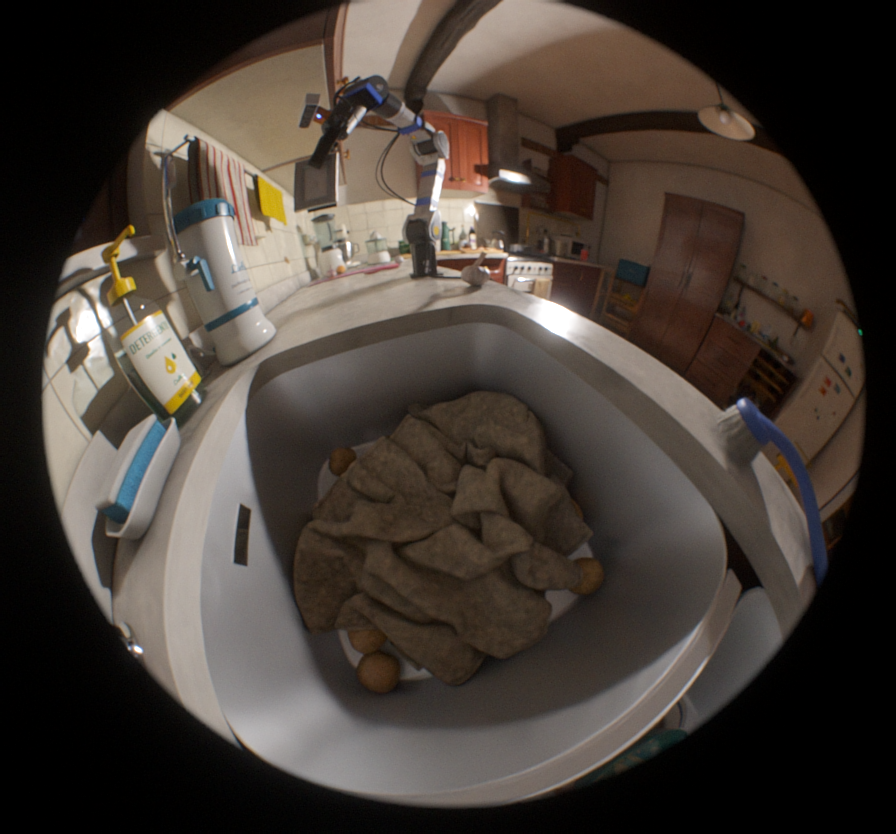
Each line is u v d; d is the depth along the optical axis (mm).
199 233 84
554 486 188
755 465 53
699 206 608
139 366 53
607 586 139
